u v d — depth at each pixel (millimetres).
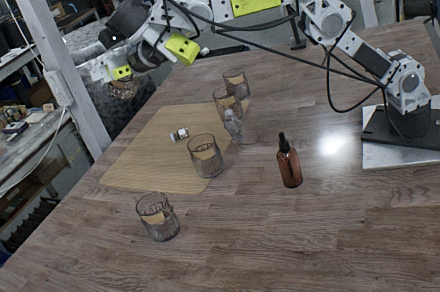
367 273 467
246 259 597
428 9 2068
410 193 562
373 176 645
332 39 627
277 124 967
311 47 1306
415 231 492
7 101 4249
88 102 1945
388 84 629
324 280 489
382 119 758
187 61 638
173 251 683
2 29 4458
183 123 1163
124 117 2494
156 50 643
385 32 1161
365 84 950
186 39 653
